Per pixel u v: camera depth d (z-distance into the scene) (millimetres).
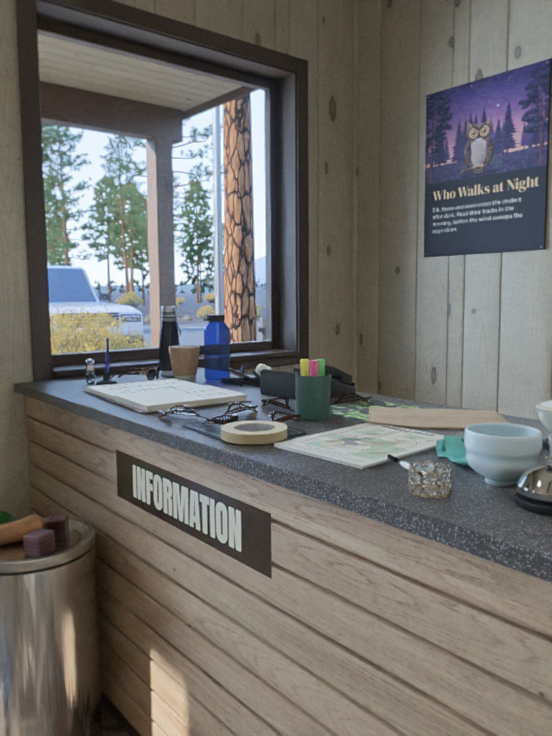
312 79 2819
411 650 888
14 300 2078
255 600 1170
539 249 2362
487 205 2514
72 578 1505
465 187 2585
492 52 2466
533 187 2363
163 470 1405
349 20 2935
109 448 1618
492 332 2551
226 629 1254
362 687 969
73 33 2256
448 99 2617
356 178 3040
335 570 997
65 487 1877
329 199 2939
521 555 708
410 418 1416
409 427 1336
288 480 1016
